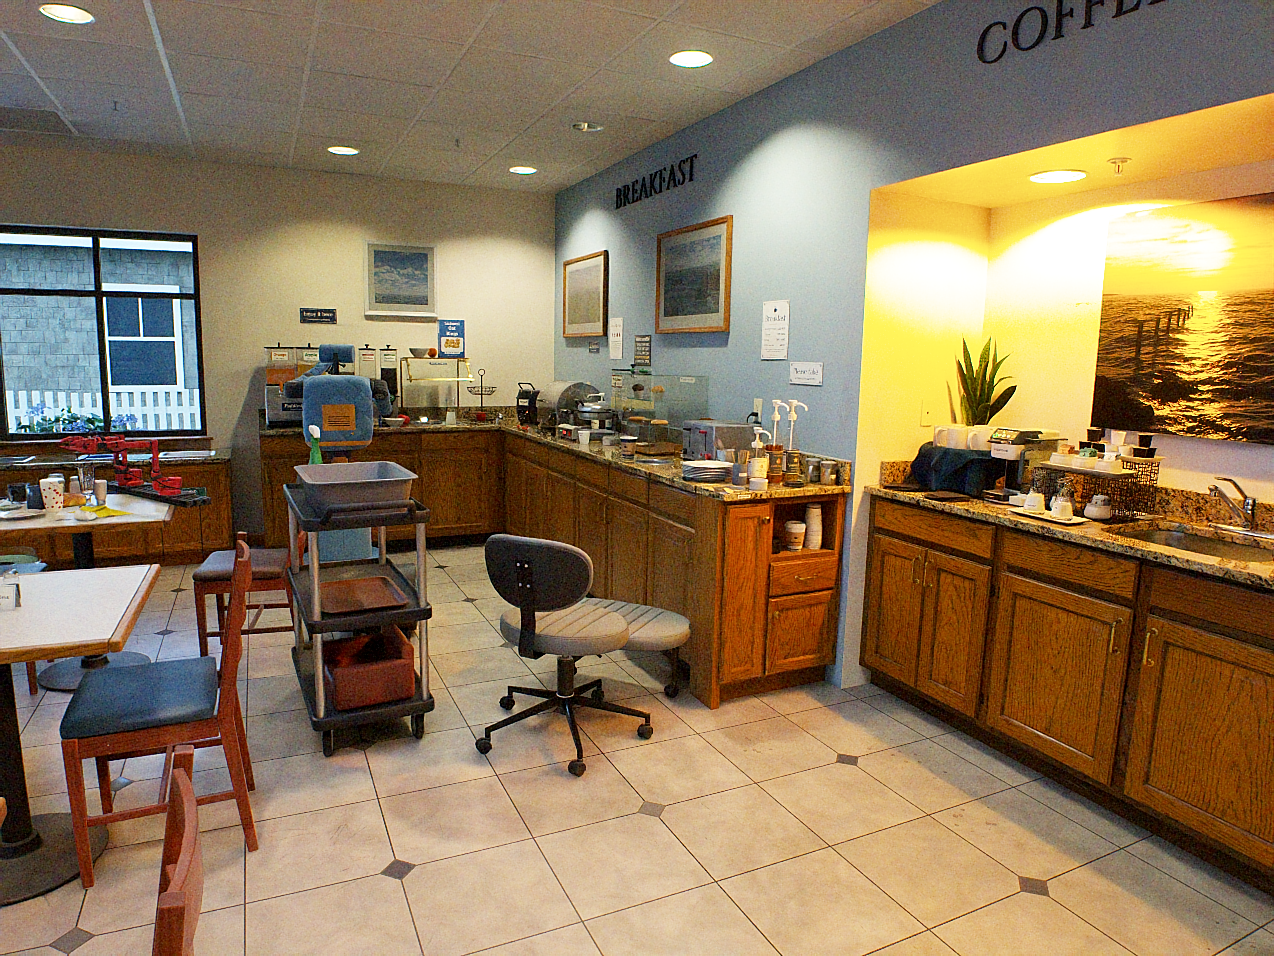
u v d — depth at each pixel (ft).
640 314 16.956
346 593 10.044
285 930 6.403
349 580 10.442
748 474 11.013
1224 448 8.753
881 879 7.238
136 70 11.825
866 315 10.768
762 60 11.302
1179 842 7.672
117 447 11.374
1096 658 8.140
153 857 7.265
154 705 6.945
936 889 7.093
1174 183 9.086
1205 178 8.765
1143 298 9.395
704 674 10.901
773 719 10.528
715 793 8.692
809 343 11.846
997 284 11.458
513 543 8.843
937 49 9.327
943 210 11.093
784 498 10.799
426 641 9.458
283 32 10.455
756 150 12.820
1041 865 7.432
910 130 9.801
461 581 16.657
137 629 13.285
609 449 14.860
